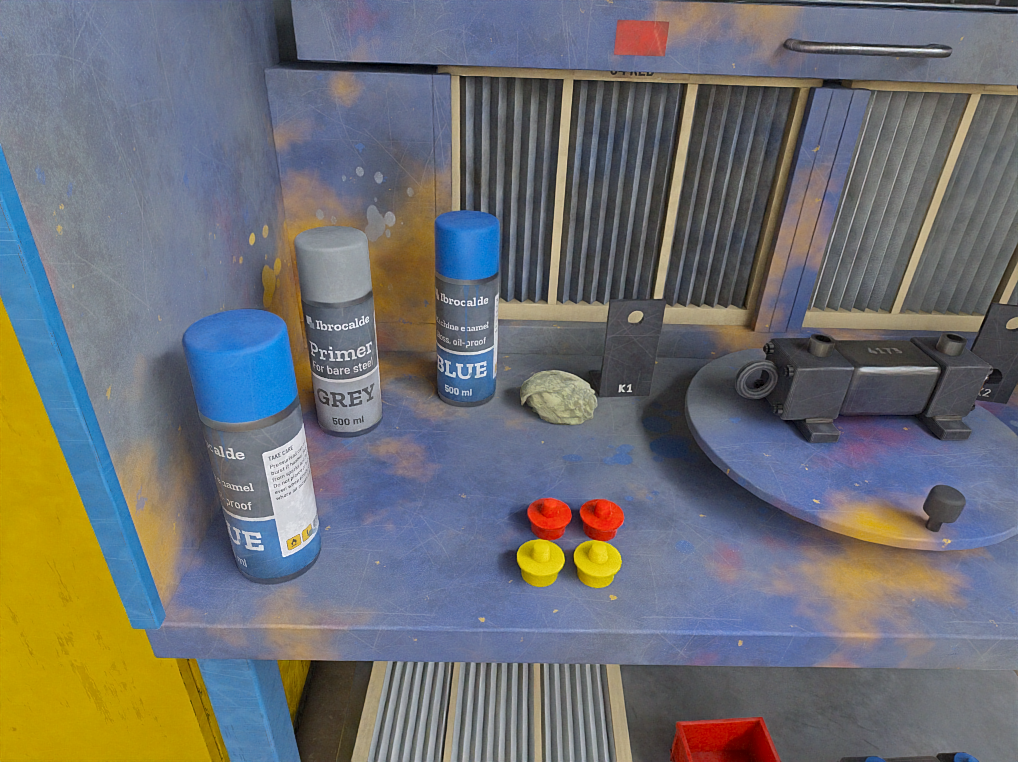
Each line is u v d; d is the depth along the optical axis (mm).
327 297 591
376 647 491
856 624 497
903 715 1074
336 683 1372
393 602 500
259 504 467
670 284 816
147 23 442
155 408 465
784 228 751
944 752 1024
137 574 442
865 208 765
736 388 635
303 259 580
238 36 596
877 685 1119
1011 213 768
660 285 805
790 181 727
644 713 1062
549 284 803
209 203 544
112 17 402
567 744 973
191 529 526
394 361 808
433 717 1001
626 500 606
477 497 603
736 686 1108
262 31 656
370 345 639
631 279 809
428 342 823
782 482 566
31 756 846
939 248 790
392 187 723
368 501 594
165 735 825
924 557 558
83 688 774
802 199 734
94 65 385
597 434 693
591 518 558
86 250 382
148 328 453
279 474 462
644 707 1071
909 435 632
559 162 728
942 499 501
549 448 669
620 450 670
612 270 809
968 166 742
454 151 720
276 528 482
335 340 614
